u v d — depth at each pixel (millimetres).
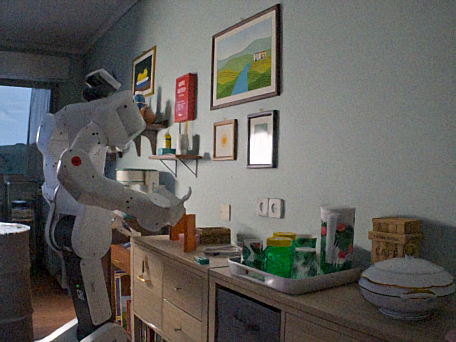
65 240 1385
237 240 1980
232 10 2072
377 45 1317
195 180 2343
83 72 4813
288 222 1680
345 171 1434
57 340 1421
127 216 2494
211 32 2245
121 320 2268
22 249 2219
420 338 737
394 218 1168
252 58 1903
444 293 805
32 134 4551
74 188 1221
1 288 2076
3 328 2069
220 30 2165
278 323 1085
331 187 1489
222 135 2103
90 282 1429
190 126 2413
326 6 1515
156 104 2847
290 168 1679
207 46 2277
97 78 1468
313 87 1576
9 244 2126
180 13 2590
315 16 1566
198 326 1442
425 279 817
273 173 1770
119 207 1209
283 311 1062
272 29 1781
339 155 1460
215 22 2212
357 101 1393
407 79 1220
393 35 1260
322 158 1531
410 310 813
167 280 1663
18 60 4263
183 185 2466
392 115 1270
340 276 1154
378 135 1317
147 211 1240
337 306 973
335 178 1473
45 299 3212
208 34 2272
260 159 1836
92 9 3579
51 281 3789
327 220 1221
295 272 1142
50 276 3974
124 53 3503
